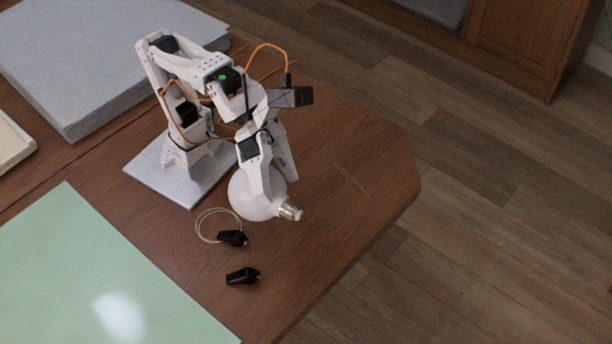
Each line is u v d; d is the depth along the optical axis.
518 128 2.150
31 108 1.044
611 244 1.780
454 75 2.358
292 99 0.655
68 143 0.982
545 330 1.565
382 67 2.374
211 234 0.862
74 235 0.844
